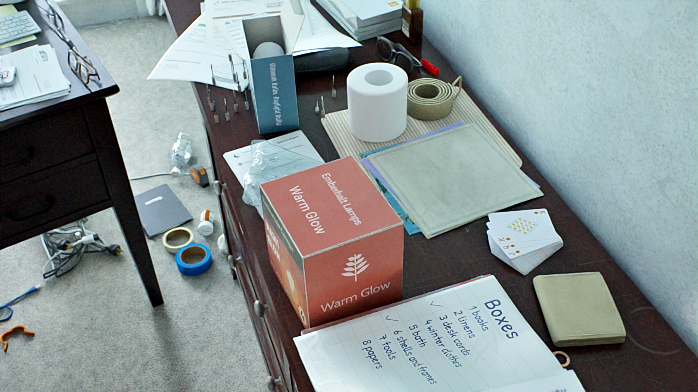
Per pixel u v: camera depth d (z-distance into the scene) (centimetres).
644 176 101.8
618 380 94.5
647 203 102.6
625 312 102.3
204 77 147.9
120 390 200.6
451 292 100.3
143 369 205.3
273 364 181.3
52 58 179.9
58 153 177.5
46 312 221.2
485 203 118.4
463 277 107.8
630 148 103.3
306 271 92.3
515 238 110.8
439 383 86.7
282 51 135.4
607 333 97.6
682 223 96.8
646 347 98.1
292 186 100.2
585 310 100.5
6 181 174.6
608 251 114.6
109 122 179.4
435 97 134.7
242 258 181.5
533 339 93.9
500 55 132.7
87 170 184.2
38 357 209.5
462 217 116.2
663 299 104.4
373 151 129.0
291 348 99.5
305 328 101.5
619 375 95.0
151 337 213.2
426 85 137.7
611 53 102.3
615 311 100.2
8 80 171.3
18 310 222.1
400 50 148.9
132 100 300.5
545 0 114.7
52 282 229.9
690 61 88.5
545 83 120.4
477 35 139.4
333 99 141.5
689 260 97.2
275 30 136.7
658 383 94.1
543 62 119.5
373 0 158.1
